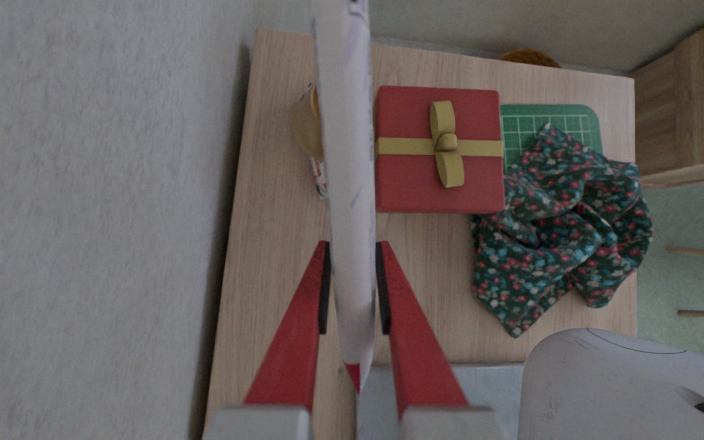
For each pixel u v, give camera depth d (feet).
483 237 1.223
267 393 0.183
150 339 0.853
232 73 1.283
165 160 0.844
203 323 1.224
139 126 0.722
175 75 0.854
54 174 0.515
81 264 0.590
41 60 0.475
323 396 1.194
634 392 0.512
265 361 0.201
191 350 1.133
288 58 1.318
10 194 0.448
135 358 0.792
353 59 0.190
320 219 1.261
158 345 0.898
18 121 0.450
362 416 1.151
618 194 1.229
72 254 0.567
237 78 1.348
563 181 1.192
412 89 0.999
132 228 0.731
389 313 0.244
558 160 1.296
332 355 1.212
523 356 1.274
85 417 0.637
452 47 3.887
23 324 0.486
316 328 0.232
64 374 0.574
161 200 0.843
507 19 3.358
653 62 3.689
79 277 0.588
